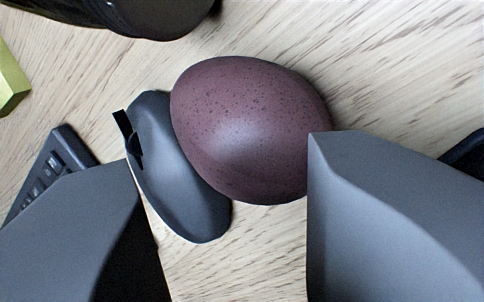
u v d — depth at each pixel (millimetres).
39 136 335
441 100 137
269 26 163
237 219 230
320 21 150
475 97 131
